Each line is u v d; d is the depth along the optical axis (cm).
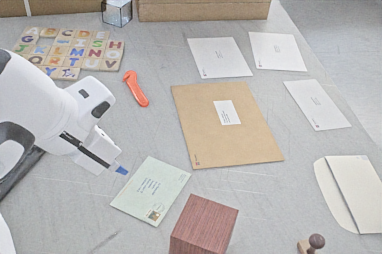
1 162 49.4
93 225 79.9
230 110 108.9
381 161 99.5
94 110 57.7
